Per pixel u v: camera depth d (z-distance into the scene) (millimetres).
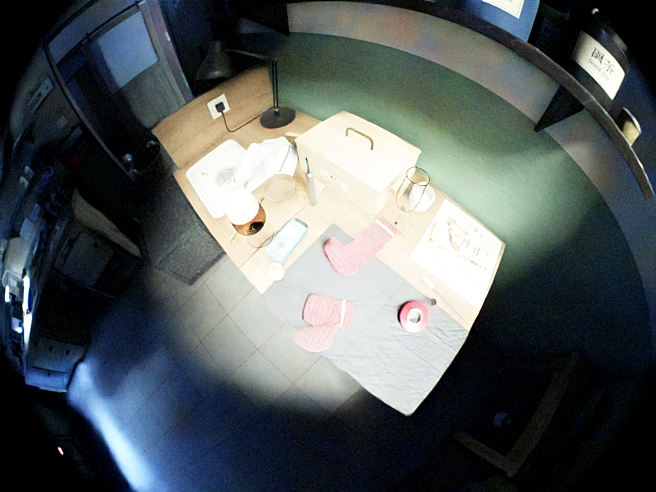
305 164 644
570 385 313
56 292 693
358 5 322
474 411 833
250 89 741
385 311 489
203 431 780
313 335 445
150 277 1266
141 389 835
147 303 1170
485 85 307
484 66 273
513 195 441
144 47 1068
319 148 553
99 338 943
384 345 452
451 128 465
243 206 435
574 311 390
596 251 253
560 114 155
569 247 344
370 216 598
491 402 840
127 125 1607
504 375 919
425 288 512
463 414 838
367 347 451
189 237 1010
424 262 544
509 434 550
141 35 898
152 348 1016
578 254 320
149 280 1255
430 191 597
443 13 130
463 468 440
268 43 611
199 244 1107
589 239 268
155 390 863
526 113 274
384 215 610
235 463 683
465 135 447
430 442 771
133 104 1506
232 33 648
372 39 399
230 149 754
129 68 1108
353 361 437
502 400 698
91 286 848
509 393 709
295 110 867
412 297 503
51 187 486
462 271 528
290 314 488
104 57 677
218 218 612
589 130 154
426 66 376
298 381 1013
